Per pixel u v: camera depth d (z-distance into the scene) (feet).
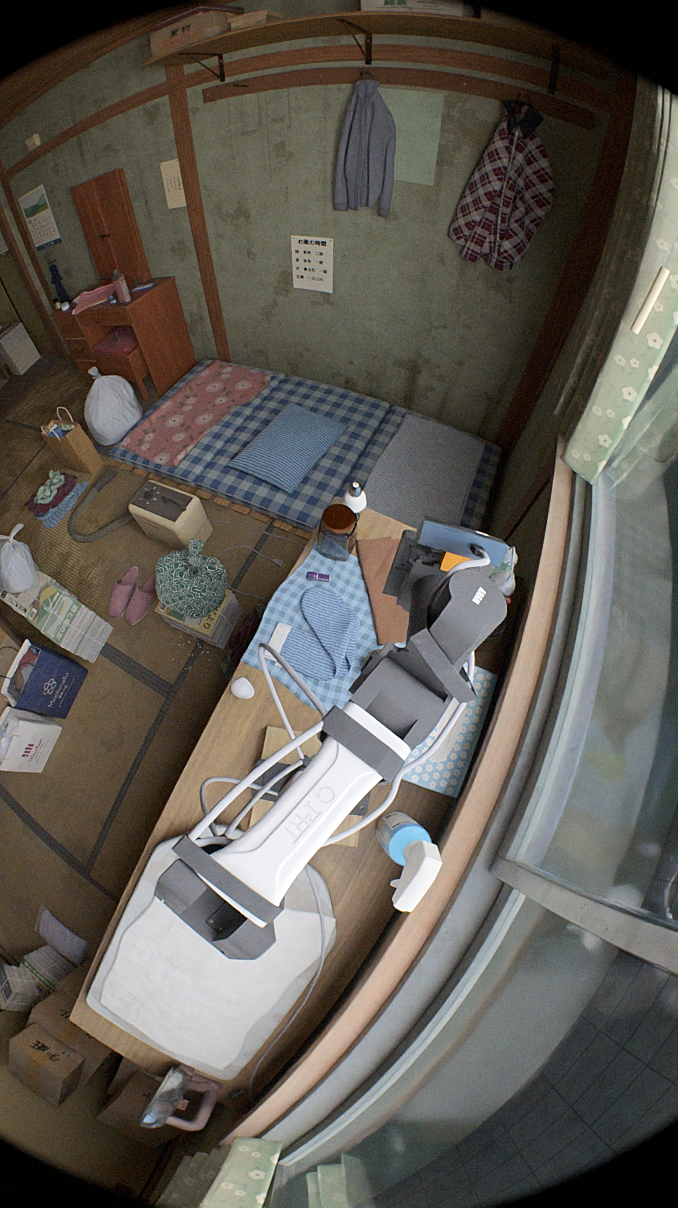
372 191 2.738
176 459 5.484
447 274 3.673
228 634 4.871
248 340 6.156
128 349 5.529
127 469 5.915
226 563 5.305
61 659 4.096
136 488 5.851
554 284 3.045
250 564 5.295
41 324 7.042
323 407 6.038
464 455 5.635
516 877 1.132
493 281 3.462
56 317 5.123
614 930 0.539
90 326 5.464
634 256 0.849
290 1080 0.919
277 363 6.475
